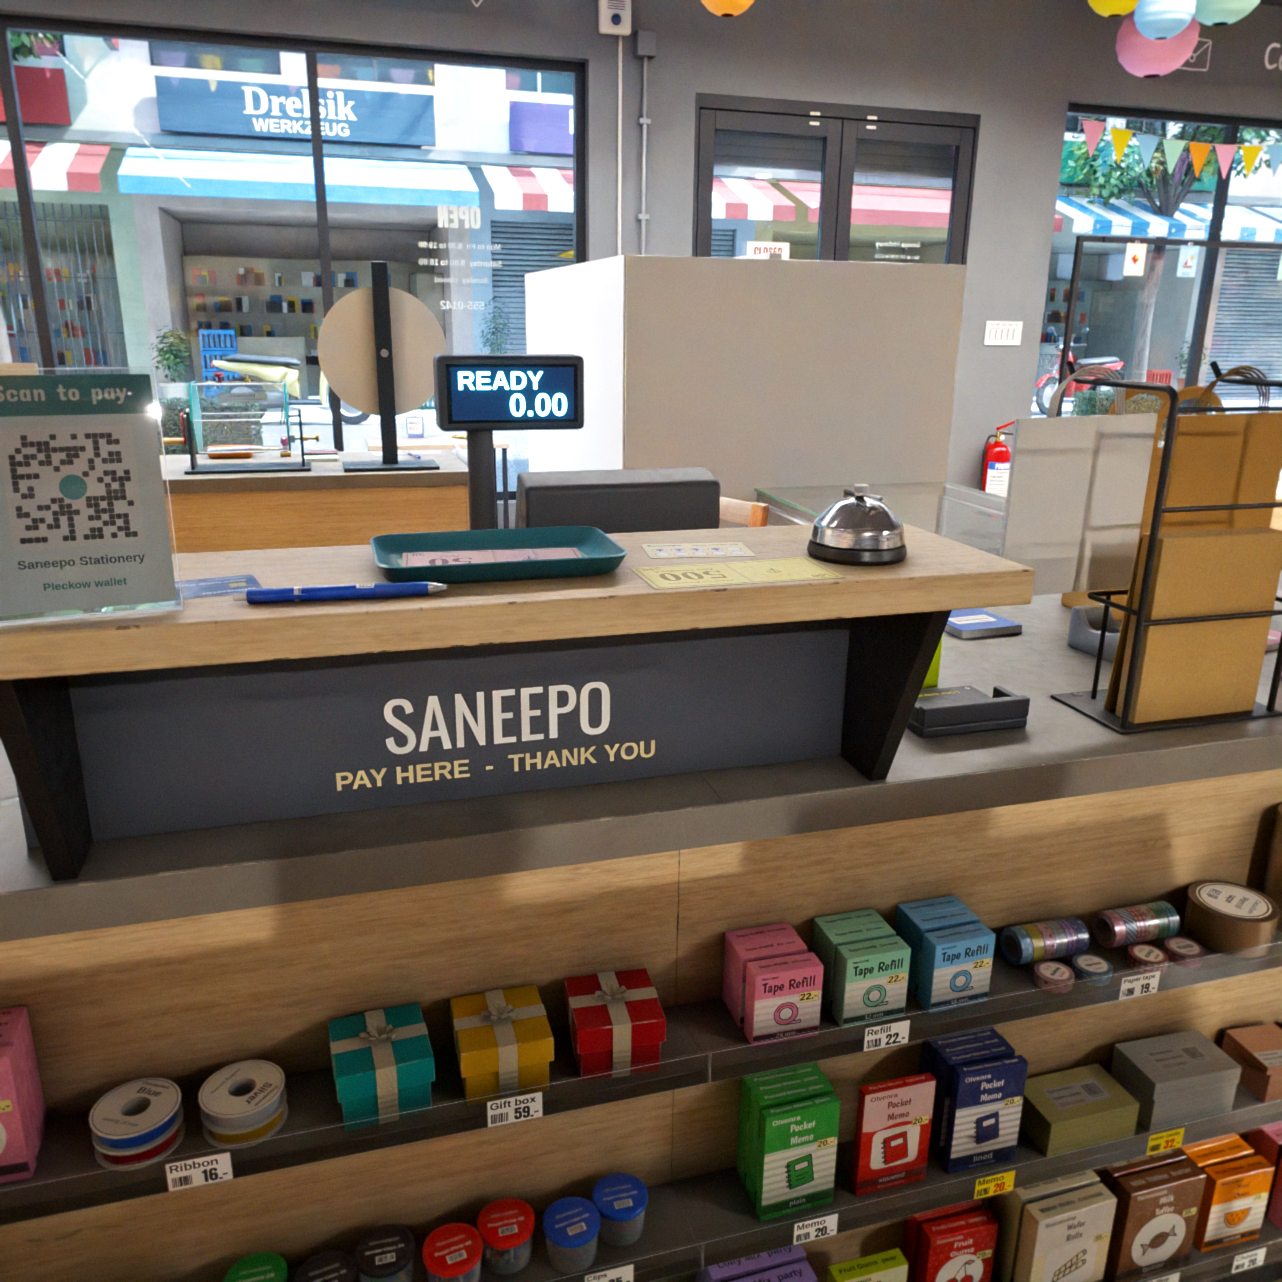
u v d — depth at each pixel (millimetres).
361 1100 967
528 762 965
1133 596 1141
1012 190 5392
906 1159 1216
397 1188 1119
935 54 5077
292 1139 961
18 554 664
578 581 793
